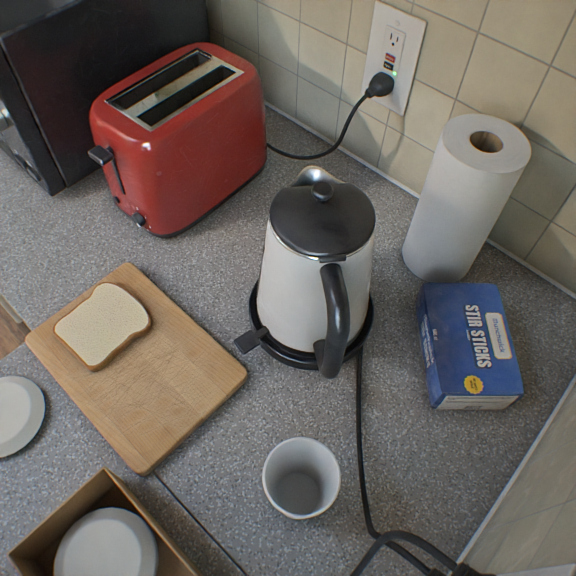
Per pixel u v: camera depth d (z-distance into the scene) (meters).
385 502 0.573
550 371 0.667
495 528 0.511
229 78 0.712
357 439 0.600
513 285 0.746
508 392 0.595
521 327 0.705
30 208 0.826
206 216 0.806
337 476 0.489
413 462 0.599
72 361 0.651
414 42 0.661
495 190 0.578
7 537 0.546
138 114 0.666
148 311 0.695
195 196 0.752
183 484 0.583
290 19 0.799
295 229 0.515
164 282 0.744
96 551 0.502
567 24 0.514
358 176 0.872
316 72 0.834
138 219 0.751
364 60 0.746
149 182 0.683
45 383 0.652
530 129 0.624
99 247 0.780
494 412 0.635
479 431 0.621
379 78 0.718
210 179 0.757
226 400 0.642
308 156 0.826
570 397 0.619
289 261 0.527
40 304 0.720
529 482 0.520
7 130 0.749
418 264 0.735
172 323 0.685
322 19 0.753
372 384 0.656
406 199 0.843
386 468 0.595
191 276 0.750
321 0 0.731
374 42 0.707
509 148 0.577
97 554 0.500
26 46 0.636
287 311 0.592
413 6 0.632
